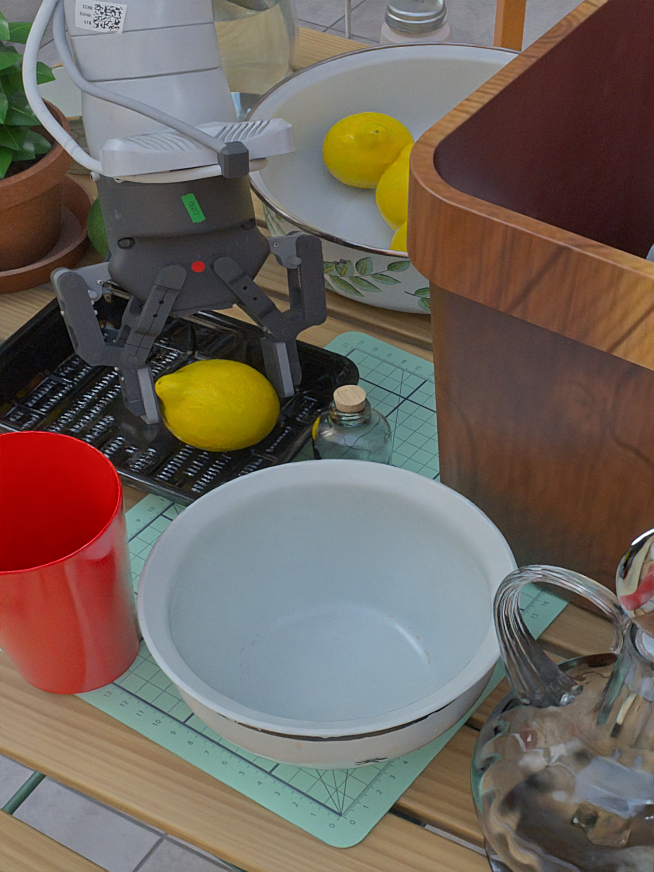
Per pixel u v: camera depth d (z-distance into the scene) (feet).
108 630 2.208
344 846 2.173
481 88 1.899
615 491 2.099
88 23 2.352
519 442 2.130
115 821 4.520
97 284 2.506
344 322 2.984
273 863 2.160
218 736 2.301
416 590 2.388
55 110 2.940
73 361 2.880
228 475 2.671
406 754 2.115
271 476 2.238
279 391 2.674
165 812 2.215
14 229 2.929
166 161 2.269
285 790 2.236
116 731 2.312
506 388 2.030
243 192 2.496
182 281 2.512
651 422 1.910
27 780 4.321
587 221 2.459
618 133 2.376
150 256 2.508
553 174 2.218
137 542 2.570
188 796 2.234
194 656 2.257
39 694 2.358
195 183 2.419
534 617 2.467
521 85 1.956
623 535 2.190
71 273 2.460
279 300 3.028
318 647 2.380
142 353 2.540
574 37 2.029
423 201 1.775
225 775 2.253
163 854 4.446
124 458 2.697
